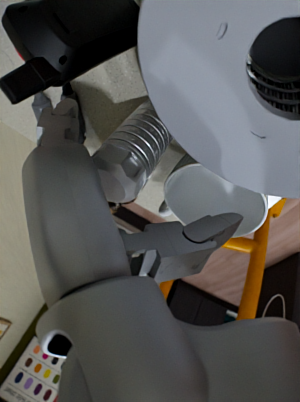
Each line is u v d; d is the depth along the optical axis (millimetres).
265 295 1660
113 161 156
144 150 173
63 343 95
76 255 87
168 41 100
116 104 257
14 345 1933
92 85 252
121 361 58
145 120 189
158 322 72
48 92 285
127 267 96
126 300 75
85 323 67
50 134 134
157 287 89
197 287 2668
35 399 1782
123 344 62
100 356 59
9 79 92
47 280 84
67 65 113
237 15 82
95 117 282
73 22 114
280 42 152
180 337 70
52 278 83
